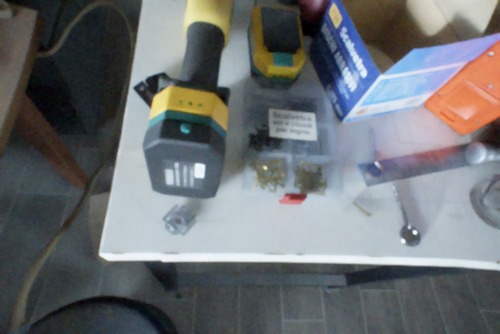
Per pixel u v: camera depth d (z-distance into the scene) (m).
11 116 0.653
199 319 1.197
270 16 0.456
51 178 1.307
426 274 0.759
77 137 1.397
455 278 1.464
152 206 0.372
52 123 1.334
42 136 0.935
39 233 1.218
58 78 1.021
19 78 0.681
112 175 1.357
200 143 0.274
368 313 1.325
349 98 0.441
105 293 1.176
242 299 1.252
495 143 0.503
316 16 0.491
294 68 0.442
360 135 0.474
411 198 0.445
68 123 1.346
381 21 0.513
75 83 1.121
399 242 0.414
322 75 0.492
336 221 0.409
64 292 1.156
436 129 0.506
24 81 0.692
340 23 0.428
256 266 1.313
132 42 1.462
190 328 1.180
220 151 0.290
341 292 1.338
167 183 0.343
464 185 0.471
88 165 1.356
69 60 1.075
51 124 1.331
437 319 1.372
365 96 0.415
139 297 1.190
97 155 1.381
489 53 0.421
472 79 0.446
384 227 0.419
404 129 0.495
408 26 0.495
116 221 0.358
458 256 0.422
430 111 0.520
